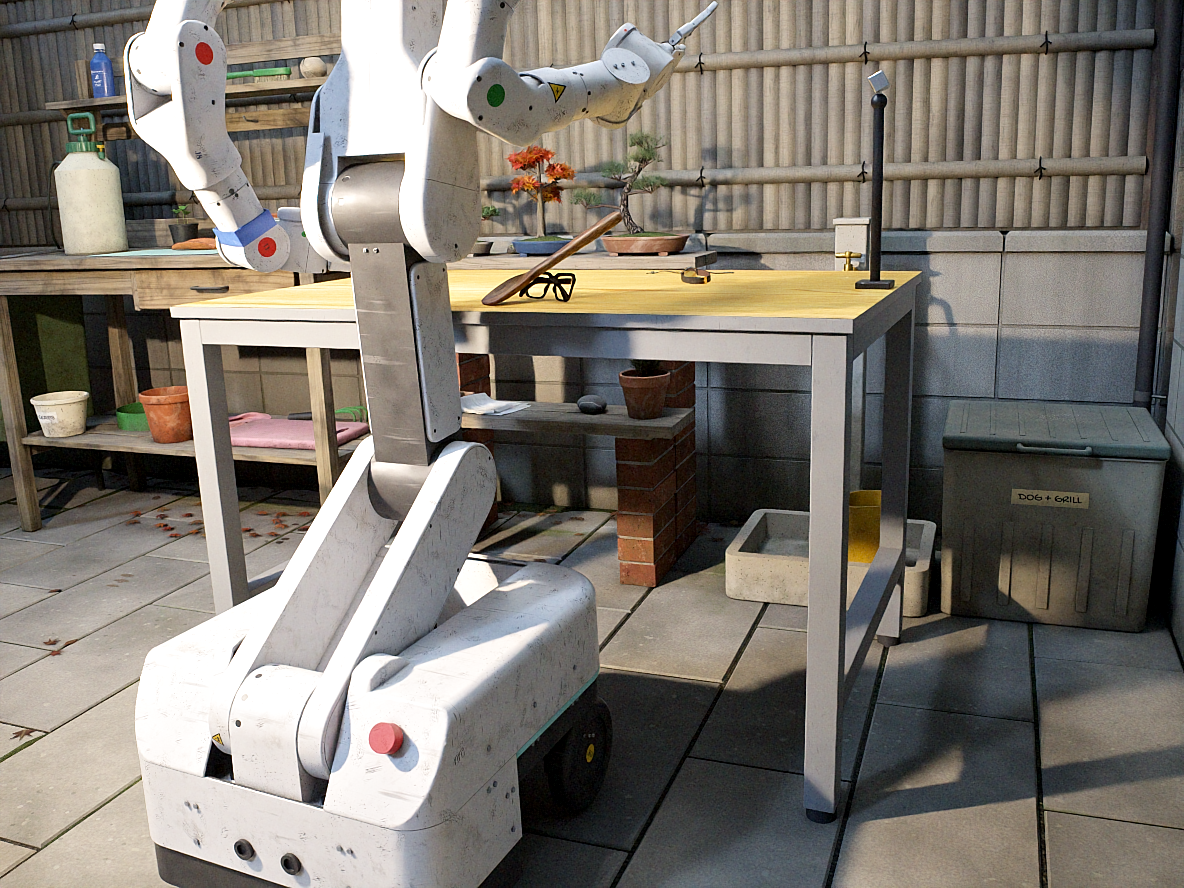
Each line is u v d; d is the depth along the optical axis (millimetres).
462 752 1330
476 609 1611
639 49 1635
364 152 1496
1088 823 1650
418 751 1303
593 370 3257
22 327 3386
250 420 3389
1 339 3166
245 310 1896
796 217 2970
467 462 1605
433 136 1440
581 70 1548
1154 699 2031
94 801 1801
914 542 2779
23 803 1798
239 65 3477
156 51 1430
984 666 2203
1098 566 2317
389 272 1521
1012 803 1715
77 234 3139
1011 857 1577
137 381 3899
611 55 1592
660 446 2685
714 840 1651
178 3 1442
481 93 1385
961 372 2881
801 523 2875
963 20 2702
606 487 3332
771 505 3158
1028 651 2265
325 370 2799
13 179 3925
